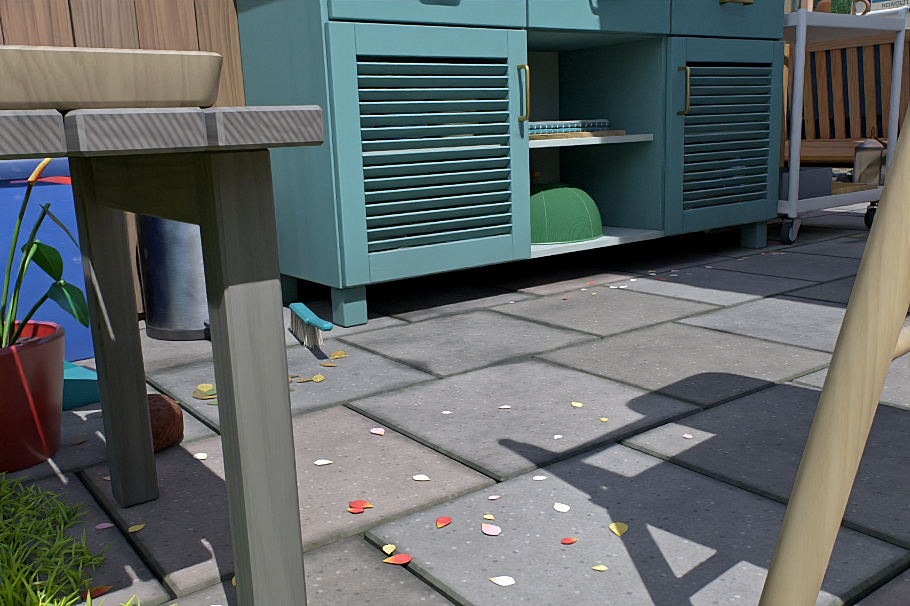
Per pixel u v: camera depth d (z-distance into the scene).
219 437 1.208
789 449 1.078
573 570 0.807
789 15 2.622
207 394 1.407
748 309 1.875
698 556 0.824
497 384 1.400
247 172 0.596
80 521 0.951
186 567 0.845
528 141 2.046
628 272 2.409
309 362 1.585
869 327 0.510
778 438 1.116
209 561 0.855
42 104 0.475
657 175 2.392
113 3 1.871
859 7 7.102
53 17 1.806
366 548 0.867
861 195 2.942
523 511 0.935
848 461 0.525
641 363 1.489
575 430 1.175
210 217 0.601
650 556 0.827
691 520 0.898
